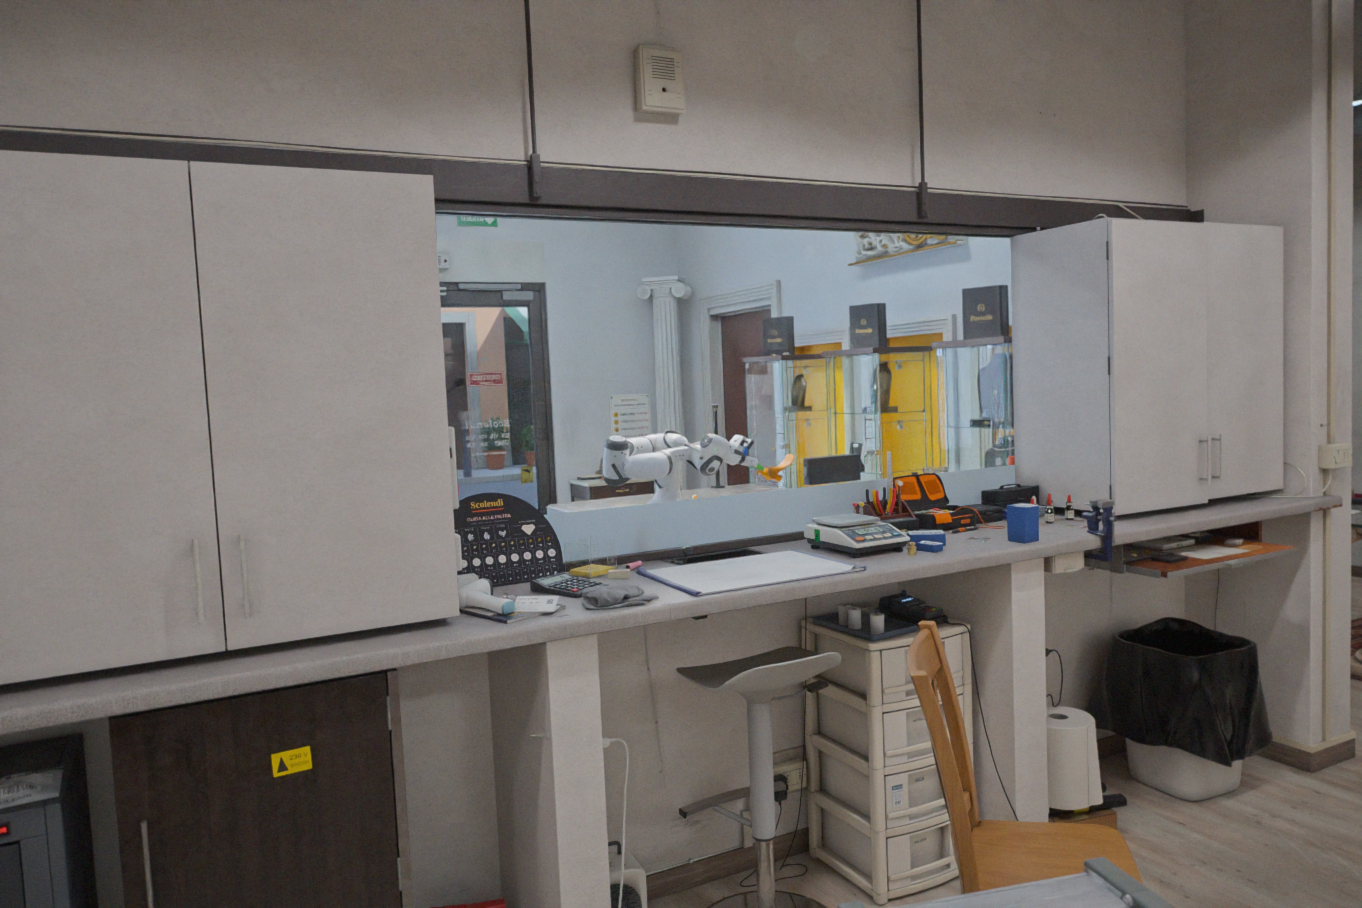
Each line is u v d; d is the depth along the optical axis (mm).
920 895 2766
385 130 2361
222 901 1827
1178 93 3694
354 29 2319
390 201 1974
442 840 2521
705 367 7379
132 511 1786
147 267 1780
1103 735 3682
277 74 2245
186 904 1798
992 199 3254
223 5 2188
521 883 2415
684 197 2721
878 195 3034
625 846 2767
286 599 1915
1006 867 2050
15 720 1628
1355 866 2819
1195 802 3272
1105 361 3044
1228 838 3016
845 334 5790
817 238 6020
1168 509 3268
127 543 1784
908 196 3089
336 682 1905
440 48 2414
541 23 2530
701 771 2873
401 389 2000
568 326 7319
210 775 1808
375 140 2351
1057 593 3534
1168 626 3593
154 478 1800
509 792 2455
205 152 2166
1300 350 3400
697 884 2869
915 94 3109
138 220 1770
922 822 2757
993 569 2795
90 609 1761
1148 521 3040
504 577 2485
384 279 1975
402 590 2018
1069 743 2930
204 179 1817
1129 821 3157
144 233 1776
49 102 2045
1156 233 3073
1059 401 3215
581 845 2159
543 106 2542
